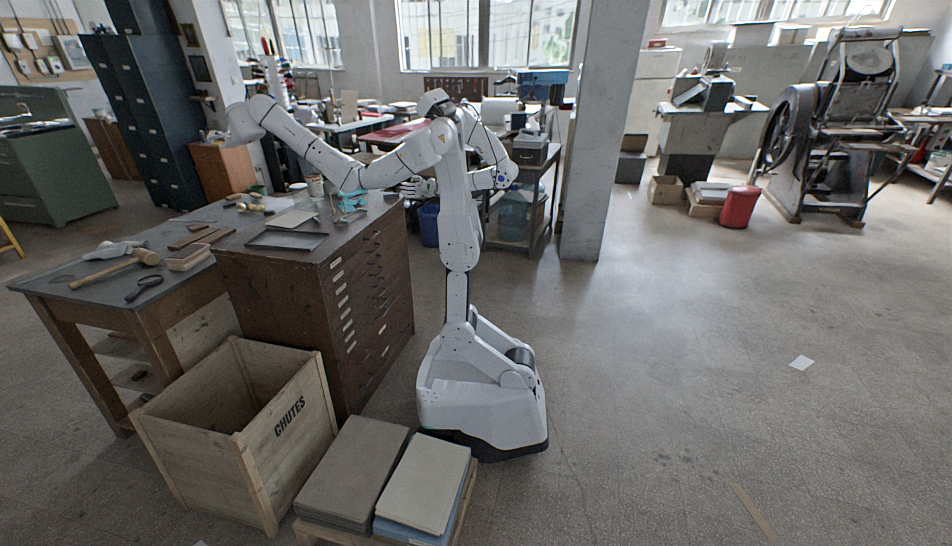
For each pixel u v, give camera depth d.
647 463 2.004
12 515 1.878
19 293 3.437
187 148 4.676
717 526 1.766
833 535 1.745
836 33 4.183
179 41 4.463
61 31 6.804
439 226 1.569
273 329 1.951
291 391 1.696
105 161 5.931
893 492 1.901
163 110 4.385
